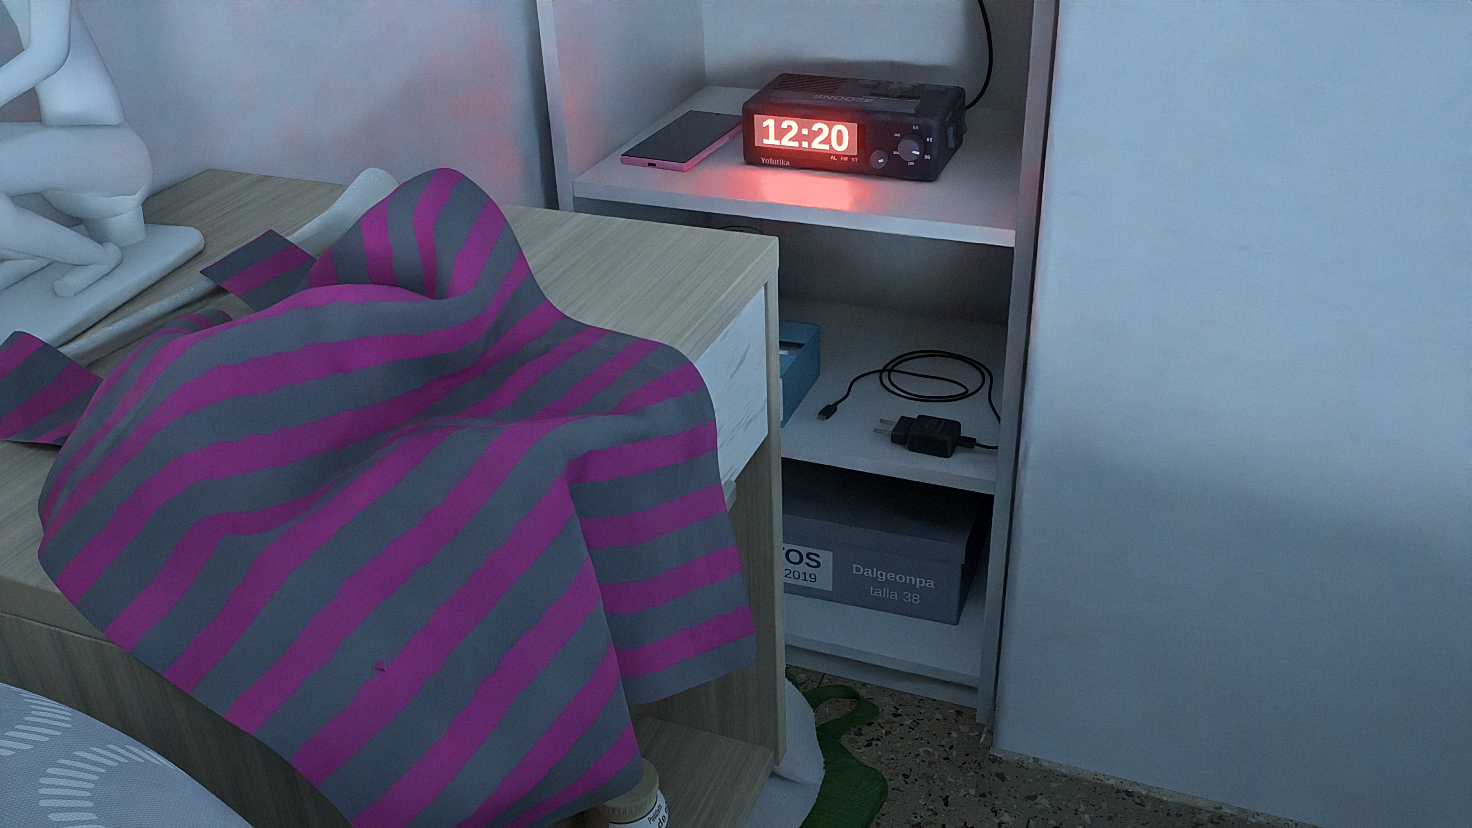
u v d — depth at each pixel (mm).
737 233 708
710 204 1183
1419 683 1036
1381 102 842
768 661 840
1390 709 1058
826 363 1425
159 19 791
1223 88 873
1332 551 1009
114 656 457
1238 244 920
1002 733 1225
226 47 845
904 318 1515
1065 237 965
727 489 605
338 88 955
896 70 1408
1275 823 1146
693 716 892
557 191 1234
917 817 1256
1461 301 883
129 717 474
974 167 1220
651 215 1403
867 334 1482
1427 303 892
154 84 795
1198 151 899
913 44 1387
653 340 600
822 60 1433
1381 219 877
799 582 1450
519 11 1166
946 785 1290
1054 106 925
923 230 1117
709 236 706
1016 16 1334
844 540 1396
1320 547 1011
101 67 658
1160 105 894
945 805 1268
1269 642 1069
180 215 760
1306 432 969
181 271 688
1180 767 1166
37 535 480
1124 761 1186
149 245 697
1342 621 1035
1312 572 1024
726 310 647
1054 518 1087
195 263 697
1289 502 1002
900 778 1300
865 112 1176
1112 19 878
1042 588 1127
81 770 311
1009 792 1244
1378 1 815
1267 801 1149
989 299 1499
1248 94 869
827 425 1311
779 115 1204
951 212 1125
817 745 1276
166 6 794
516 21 1164
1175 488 1032
